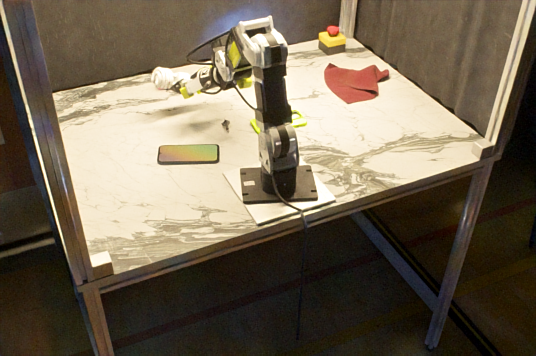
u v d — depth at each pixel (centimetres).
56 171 106.4
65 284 236.7
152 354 212.4
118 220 138.2
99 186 147.6
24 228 250.9
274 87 135.0
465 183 291.6
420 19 180.4
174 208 141.9
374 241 230.8
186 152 157.7
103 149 159.6
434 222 269.3
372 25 205.3
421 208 276.6
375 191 148.2
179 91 161.8
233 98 181.1
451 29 169.9
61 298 231.2
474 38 161.0
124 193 145.8
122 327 221.2
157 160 154.8
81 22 174.9
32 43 90.9
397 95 184.5
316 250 254.3
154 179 150.2
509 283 241.6
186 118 172.1
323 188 147.4
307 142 164.0
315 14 208.1
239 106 177.7
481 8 156.0
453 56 171.1
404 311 229.5
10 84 130.0
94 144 161.3
